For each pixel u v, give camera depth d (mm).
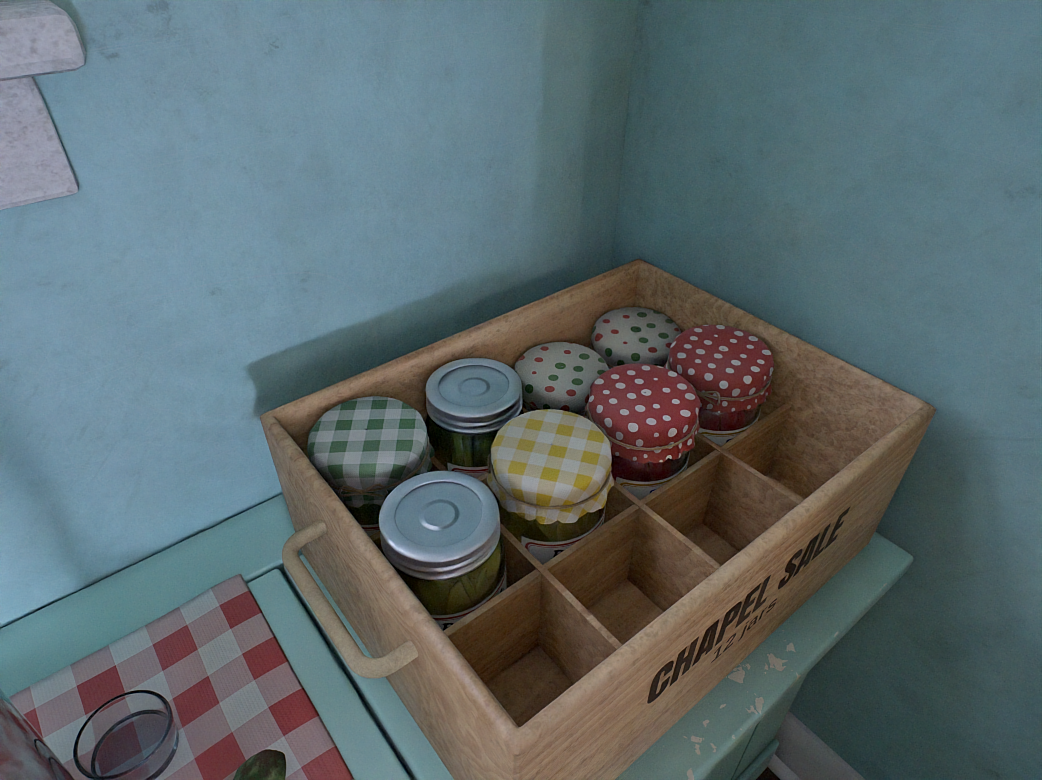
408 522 410
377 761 432
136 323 461
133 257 439
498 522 417
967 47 420
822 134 512
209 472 558
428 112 521
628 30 605
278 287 514
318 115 469
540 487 427
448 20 494
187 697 462
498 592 433
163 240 446
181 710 454
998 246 449
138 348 471
